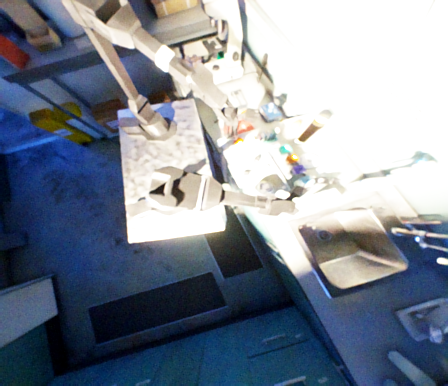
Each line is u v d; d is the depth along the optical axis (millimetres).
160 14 822
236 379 762
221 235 1417
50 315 1259
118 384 922
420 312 466
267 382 711
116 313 1320
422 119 376
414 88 364
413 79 359
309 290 500
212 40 737
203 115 862
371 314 475
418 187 449
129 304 1330
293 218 554
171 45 1183
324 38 489
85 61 835
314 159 572
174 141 628
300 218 549
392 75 387
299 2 508
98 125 1559
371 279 496
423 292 481
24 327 1105
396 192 498
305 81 614
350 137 553
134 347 1253
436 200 426
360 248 665
